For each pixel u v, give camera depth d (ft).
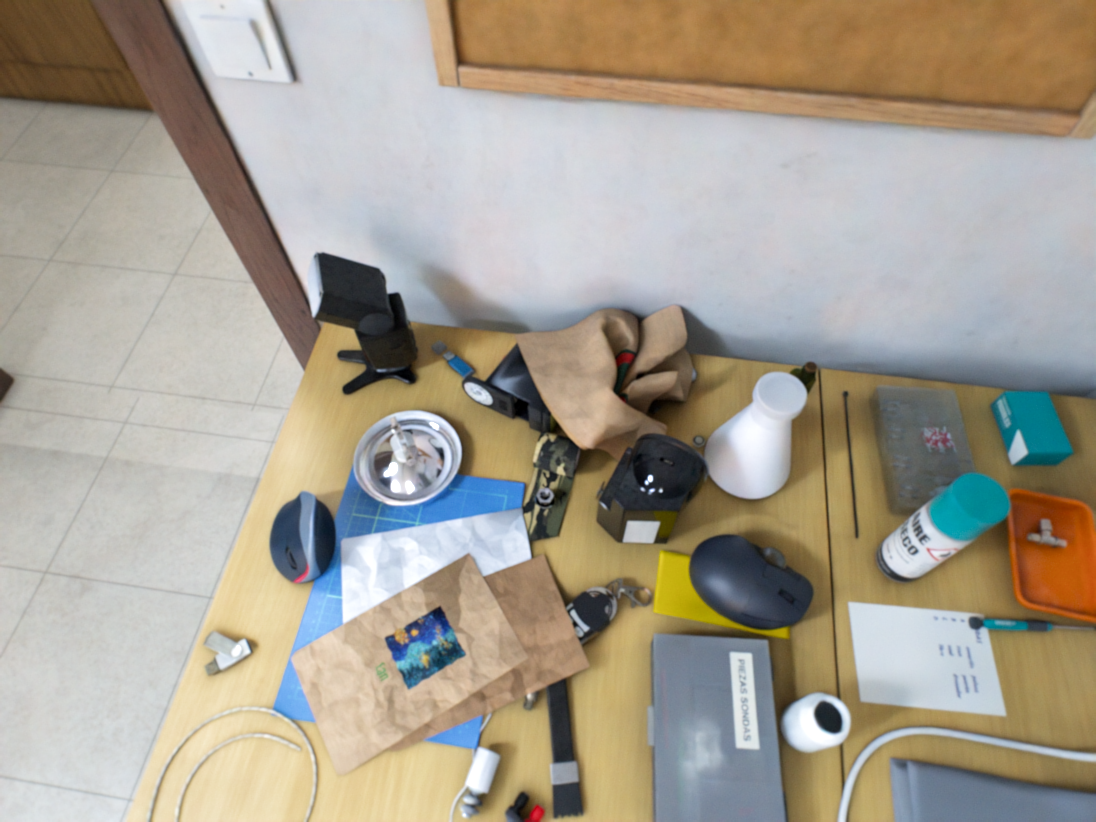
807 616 2.522
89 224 7.046
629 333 2.947
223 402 5.929
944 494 2.167
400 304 2.843
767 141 2.257
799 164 2.314
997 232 2.431
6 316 6.443
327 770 2.285
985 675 2.410
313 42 2.195
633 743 2.315
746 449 2.572
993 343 2.923
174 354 6.196
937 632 2.486
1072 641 2.466
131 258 6.799
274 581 2.613
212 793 2.254
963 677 2.407
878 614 2.521
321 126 2.473
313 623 2.522
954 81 1.952
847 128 2.175
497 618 2.511
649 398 2.850
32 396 5.985
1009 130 2.025
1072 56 1.848
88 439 5.759
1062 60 1.861
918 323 2.886
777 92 2.037
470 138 2.422
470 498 2.768
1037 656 2.441
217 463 5.630
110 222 7.057
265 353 6.189
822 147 2.246
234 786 2.264
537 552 2.659
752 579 2.411
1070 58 1.853
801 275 2.750
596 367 2.788
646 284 2.929
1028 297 2.671
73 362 6.164
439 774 2.275
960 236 2.470
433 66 2.205
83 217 7.098
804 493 2.771
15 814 4.373
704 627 2.506
